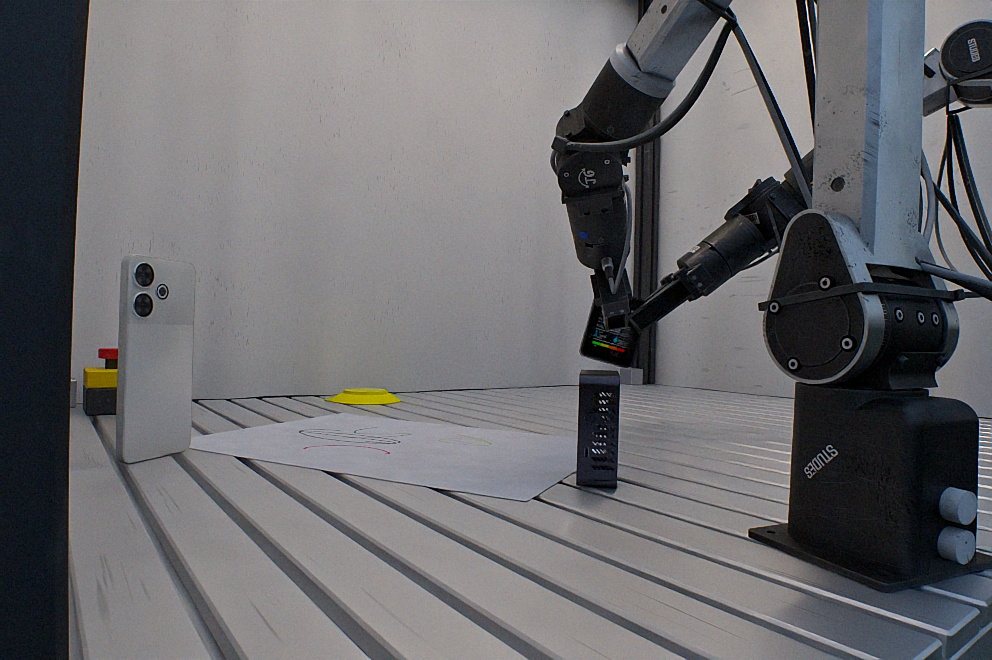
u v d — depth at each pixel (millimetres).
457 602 276
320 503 411
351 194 1086
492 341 1260
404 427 734
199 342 941
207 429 678
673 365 1435
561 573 303
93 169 854
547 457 582
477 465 540
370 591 276
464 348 1231
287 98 1022
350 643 229
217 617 247
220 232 953
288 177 1026
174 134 917
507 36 1276
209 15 941
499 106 1267
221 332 954
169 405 539
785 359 340
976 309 972
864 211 324
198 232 938
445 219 1198
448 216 1203
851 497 318
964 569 304
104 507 381
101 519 358
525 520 388
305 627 240
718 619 256
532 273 1314
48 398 70
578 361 1400
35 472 69
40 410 69
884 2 320
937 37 1028
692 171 1419
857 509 315
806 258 331
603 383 471
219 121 951
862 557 310
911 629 254
